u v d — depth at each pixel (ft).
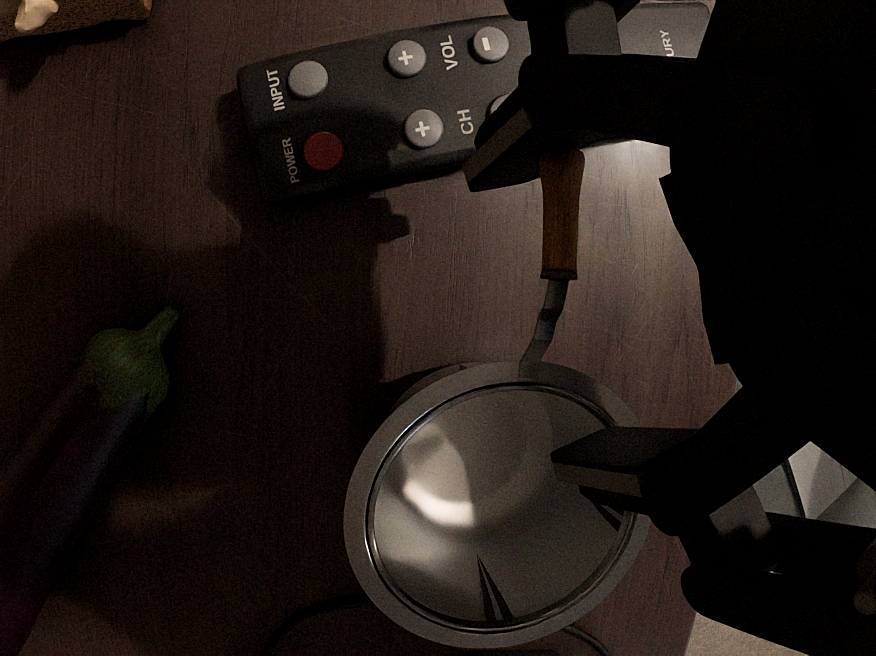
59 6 0.477
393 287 0.654
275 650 0.688
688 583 0.322
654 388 0.721
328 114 0.553
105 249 0.596
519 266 0.673
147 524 0.642
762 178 0.217
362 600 0.687
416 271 0.656
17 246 0.575
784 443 0.217
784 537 0.314
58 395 0.515
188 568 0.656
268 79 0.539
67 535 0.522
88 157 0.578
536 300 0.681
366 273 0.647
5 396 0.592
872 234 0.175
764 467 0.231
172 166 0.597
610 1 0.330
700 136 0.220
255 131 0.545
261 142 0.546
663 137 0.240
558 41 0.330
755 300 0.239
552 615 0.511
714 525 0.314
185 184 0.603
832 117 0.167
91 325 0.603
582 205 0.676
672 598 0.775
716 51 0.217
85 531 0.629
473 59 0.568
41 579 0.511
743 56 0.205
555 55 0.313
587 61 0.269
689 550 0.339
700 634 3.037
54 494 0.498
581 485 0.450
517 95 0.388
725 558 0.308
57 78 0.557
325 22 0.603
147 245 0.604
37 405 0.602
